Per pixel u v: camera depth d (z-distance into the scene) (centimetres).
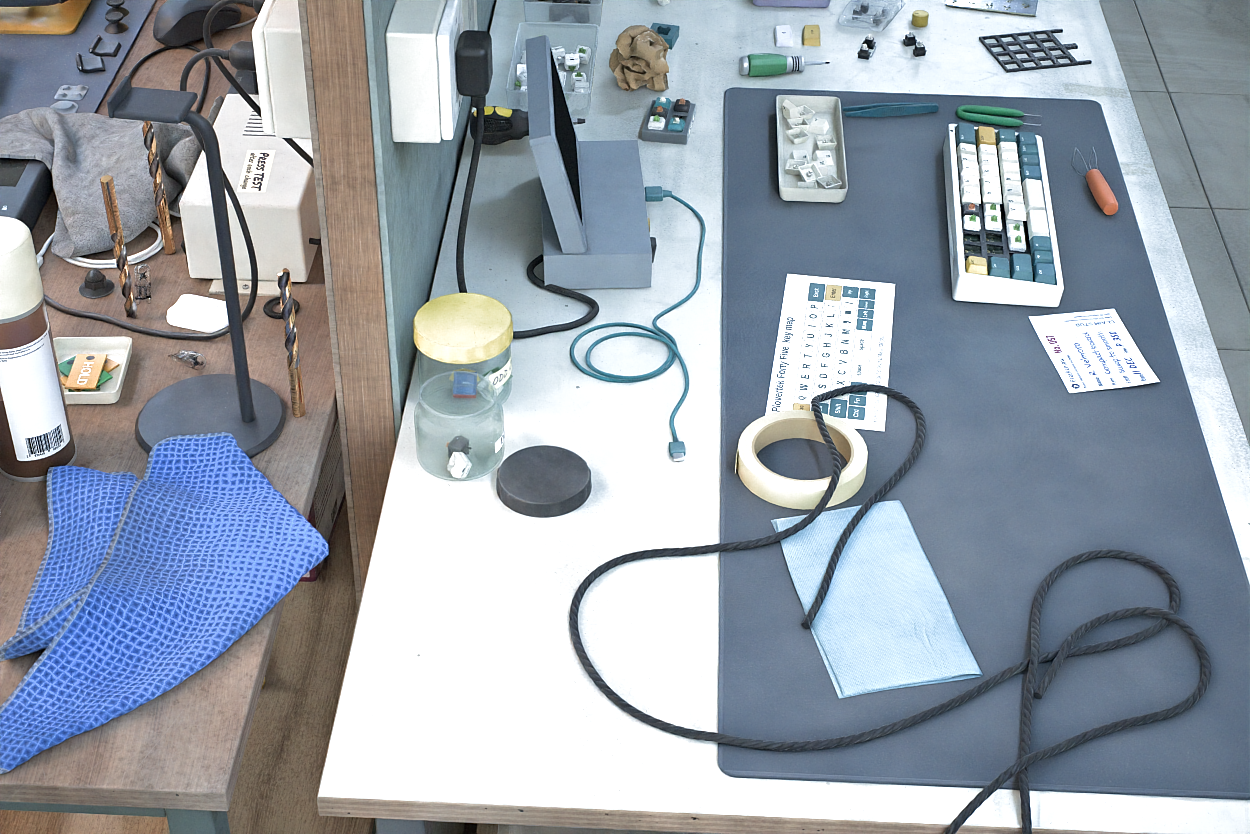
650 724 123.0
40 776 119.1
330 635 211.7
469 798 118.2
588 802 118.1
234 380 150.5
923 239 169.1
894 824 117.4
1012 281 159.8
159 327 157.3
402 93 138.1
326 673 207.1
